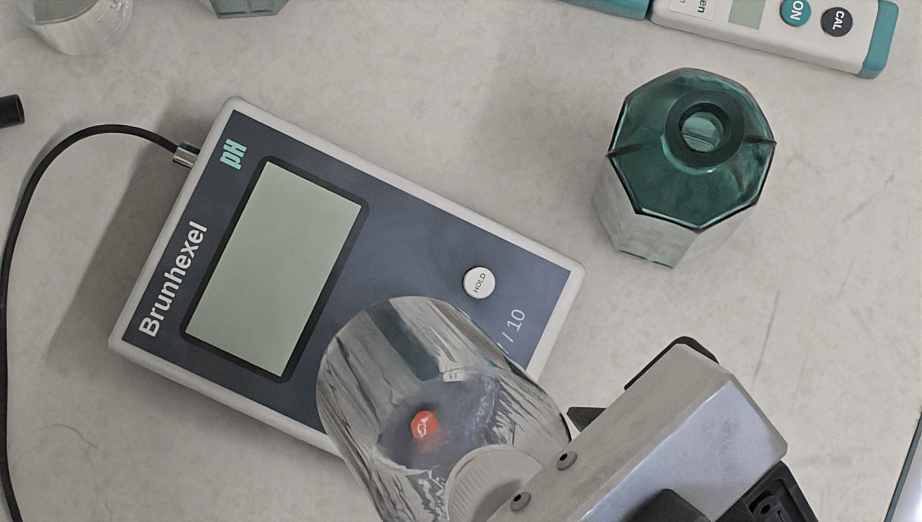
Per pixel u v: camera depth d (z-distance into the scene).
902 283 0.878
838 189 0.884
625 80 0.892
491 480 0.529
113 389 0.874
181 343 0.817
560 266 0.843
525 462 0.538
